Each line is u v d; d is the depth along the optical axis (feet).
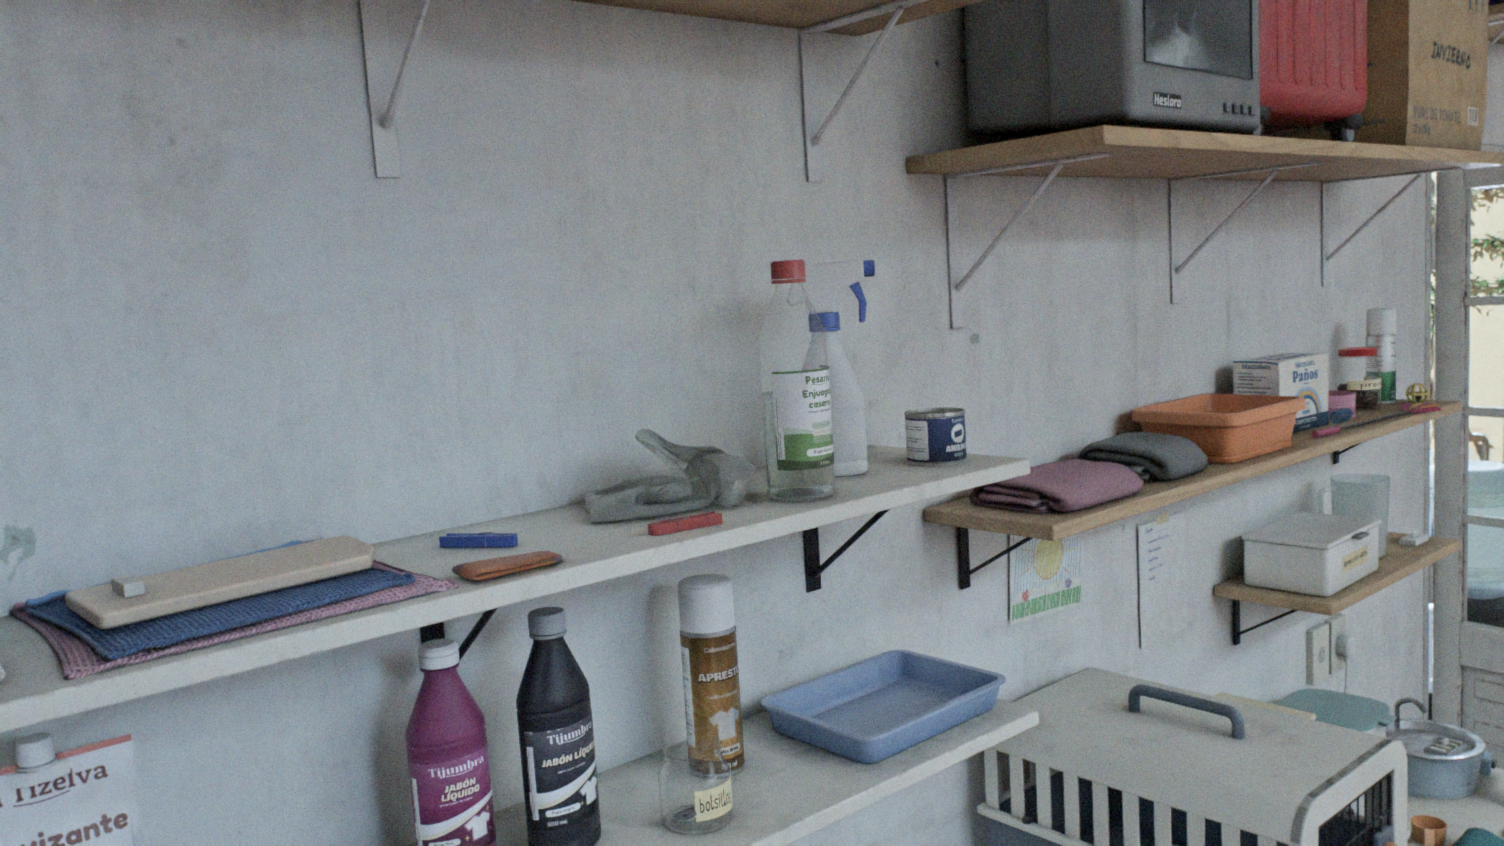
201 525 3.281
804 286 4.215
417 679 3.726
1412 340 8.817
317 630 2.681
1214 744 4.932
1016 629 5.773
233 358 3.315
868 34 4.901
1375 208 8.270
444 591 2.947
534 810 3.530
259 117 3.329
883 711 4.583
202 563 3.288
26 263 2.977
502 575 3.078
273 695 3.434
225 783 3.358
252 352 3.348
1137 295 6.333
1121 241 6.206
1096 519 4.926
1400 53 6.184
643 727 4.317
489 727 3.902
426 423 3.704
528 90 3.880
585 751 3.587
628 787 4.054
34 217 2.984
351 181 3.510
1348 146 5.687
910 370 5.173
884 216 5.017
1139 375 6.384
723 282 4.459
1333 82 5.802
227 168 3.280
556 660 3.529
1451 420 9.003
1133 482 5.238
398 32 3.582
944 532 5.379
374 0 3.512
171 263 3.198
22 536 3.001
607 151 4.092
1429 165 6.746
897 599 5.192
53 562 3.049
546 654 3.523
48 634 2.724
